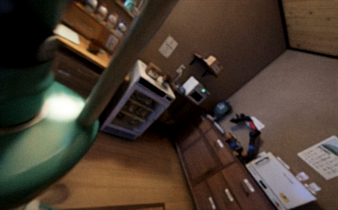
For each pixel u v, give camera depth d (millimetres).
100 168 1048
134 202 1042
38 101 240
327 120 1212
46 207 546
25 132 242
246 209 1071
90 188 902
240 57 1686
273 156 1127
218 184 1322
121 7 1068
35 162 223
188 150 1832
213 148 1541
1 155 201
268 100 1679
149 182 1282
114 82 281
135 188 1134
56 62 786
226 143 1457
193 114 2067
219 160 1423
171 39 1328
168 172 1581
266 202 992
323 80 1357
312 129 1261
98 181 969
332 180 1048
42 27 177
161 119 1762
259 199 1038
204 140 1695
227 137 1492
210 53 1542
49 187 241
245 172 1181
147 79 1026
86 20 919
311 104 1346
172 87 1489
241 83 2012
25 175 205
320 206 1037
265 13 1390
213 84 1882
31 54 181
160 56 1418
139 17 222
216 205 1252
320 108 1283
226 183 1270
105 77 273
